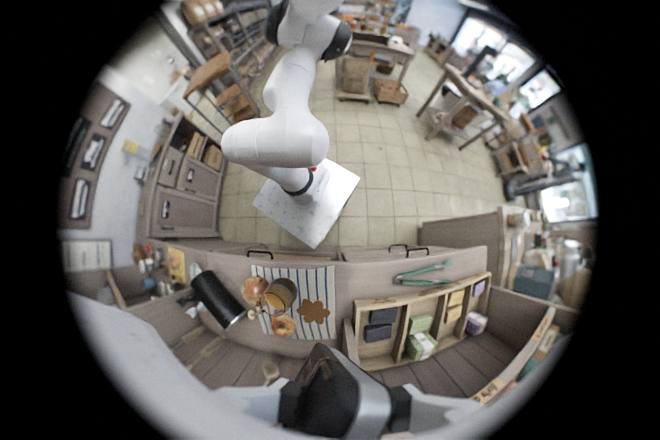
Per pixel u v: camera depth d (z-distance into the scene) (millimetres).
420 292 314
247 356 274
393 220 1219
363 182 1268
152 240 392
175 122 496
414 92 1410
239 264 358
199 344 235
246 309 342
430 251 550
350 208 1247
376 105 1377
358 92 1248
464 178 1226
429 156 1273
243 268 356
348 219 1238
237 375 183
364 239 1213
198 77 432
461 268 323
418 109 1361
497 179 1191
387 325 290
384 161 1283
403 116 1347
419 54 1678
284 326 317
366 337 283
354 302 323
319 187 552
